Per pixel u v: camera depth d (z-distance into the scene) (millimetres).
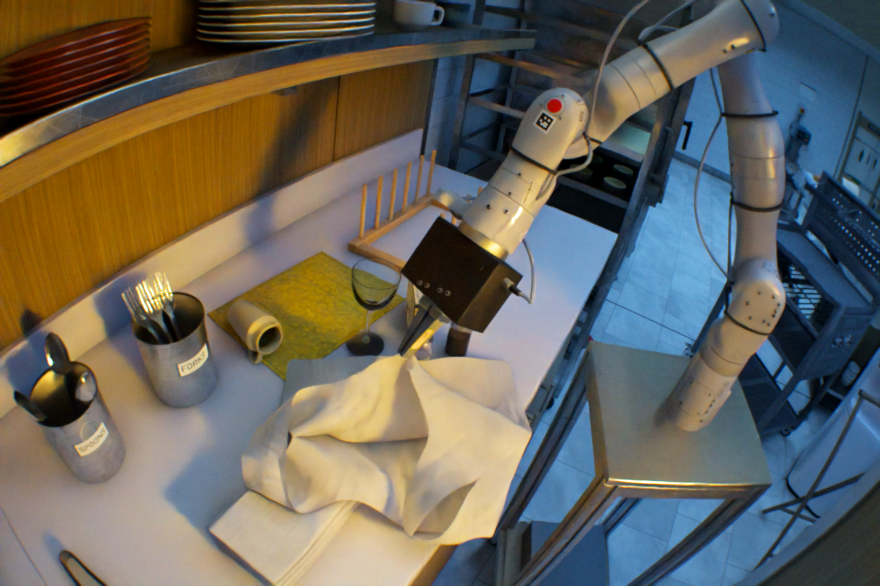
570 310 987
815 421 2051
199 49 597
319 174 1119
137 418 614
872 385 1339
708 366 711
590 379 904
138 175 687
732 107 538
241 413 668
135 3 513
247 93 475
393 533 559
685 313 2711
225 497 553
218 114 790
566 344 1439
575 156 583
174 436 608
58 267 596
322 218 1140
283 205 1051
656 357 936
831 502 1447
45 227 547
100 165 606
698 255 3377
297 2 542
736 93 529
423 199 1240
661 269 3091
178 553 469
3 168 250
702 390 730
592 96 508
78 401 445
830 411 2124
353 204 1215
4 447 482
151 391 660
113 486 513
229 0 500
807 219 1856
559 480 1701
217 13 596
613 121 551
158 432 605
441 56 797
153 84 361
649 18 1455
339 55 578
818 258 1732
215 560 477
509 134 1995
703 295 2917
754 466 715
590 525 778
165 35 599
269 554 454
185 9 604
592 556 1200
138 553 449
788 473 1754
